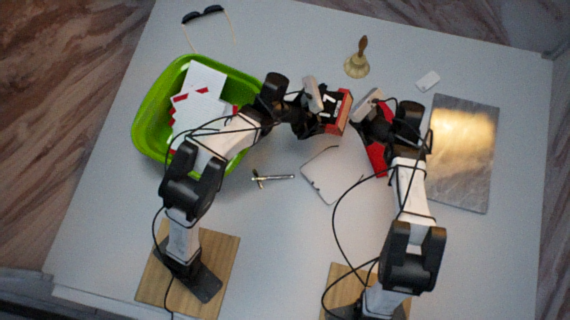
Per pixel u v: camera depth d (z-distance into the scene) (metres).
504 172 1.210
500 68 1.313
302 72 1.307
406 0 1.262
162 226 1.145
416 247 1.144
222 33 1.349
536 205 1.181
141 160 1.217
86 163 1.211
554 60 1.317
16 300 1.750
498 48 1.335
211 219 1.166
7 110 0.871
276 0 1.388
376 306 0.873
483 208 1.162
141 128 1.122
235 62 1.317
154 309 1.093
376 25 1.360
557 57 1.301
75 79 1.067
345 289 1.096
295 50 1.331
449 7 1.245
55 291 1.109
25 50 0.880
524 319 1.089
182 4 1.382
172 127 1.211
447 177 1.188
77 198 1.183
